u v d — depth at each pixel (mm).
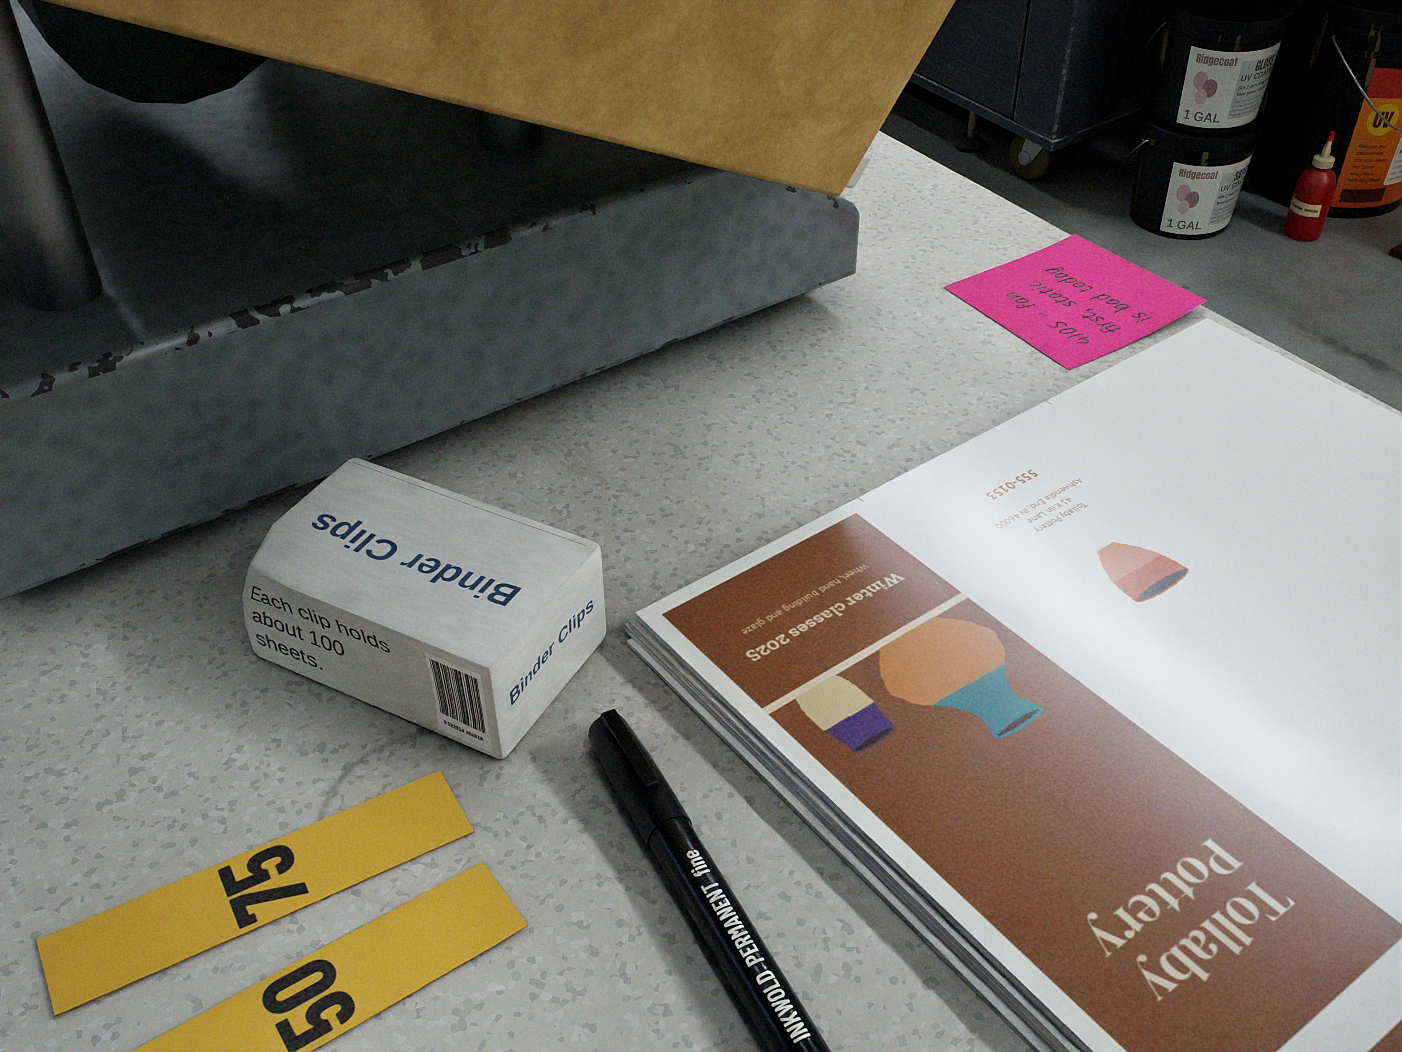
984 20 2479
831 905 376
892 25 444
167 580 475
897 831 379
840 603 446
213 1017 352
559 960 364
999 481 493
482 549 428
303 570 419
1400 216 2516
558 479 515
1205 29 2233
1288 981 345
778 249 560
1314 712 411
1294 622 439
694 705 428
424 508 441
